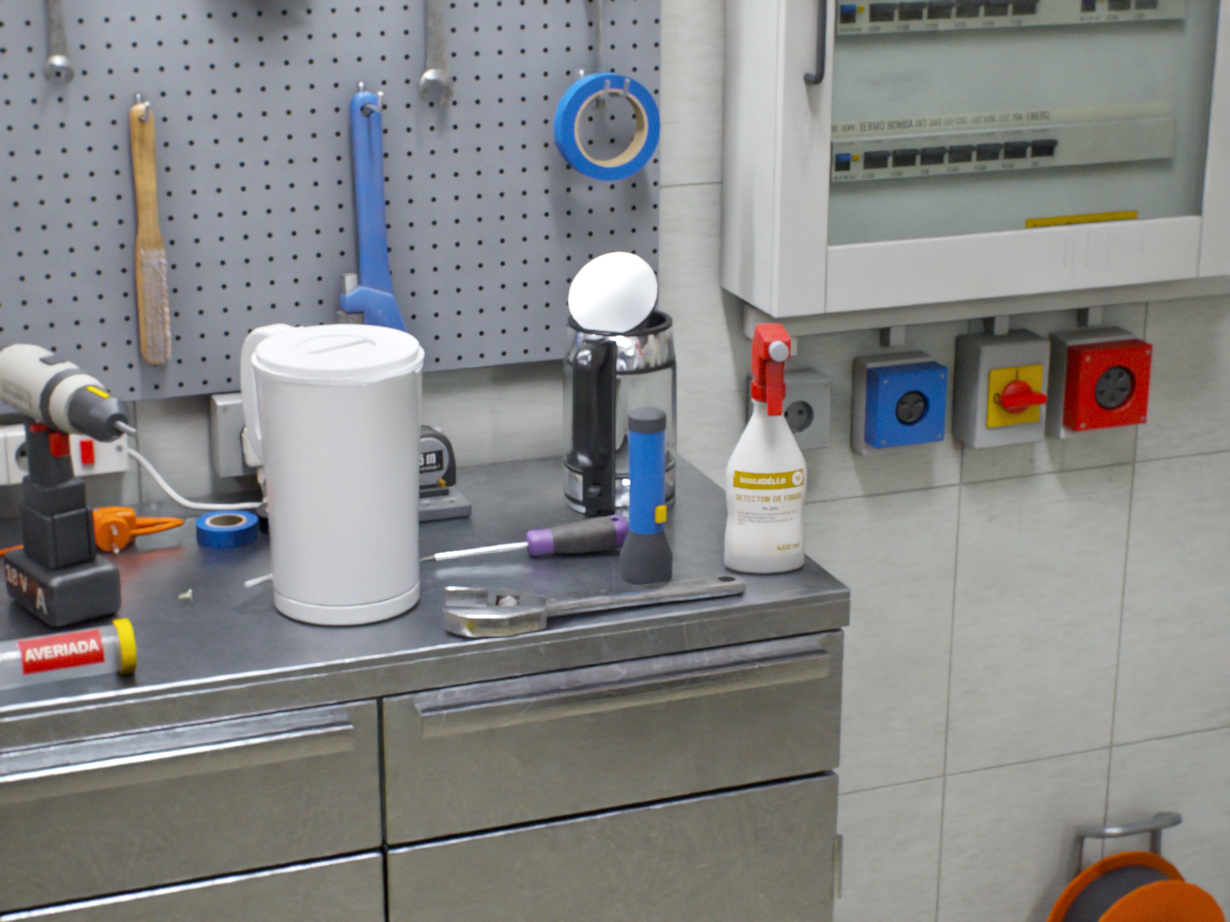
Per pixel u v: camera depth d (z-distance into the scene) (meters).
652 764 2.135
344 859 2.050
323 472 2.006
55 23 2.160
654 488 2.137
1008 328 2.709
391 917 2.084
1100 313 2.719
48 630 2.046
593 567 2.203
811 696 2.177
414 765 2.044
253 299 2.335
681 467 2.498
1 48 2.171
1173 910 2.903
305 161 2.311
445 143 2.358
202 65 2.244
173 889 1.997
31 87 2.192
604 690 2.062
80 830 1.947
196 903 2.008
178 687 1.936
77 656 1.919
